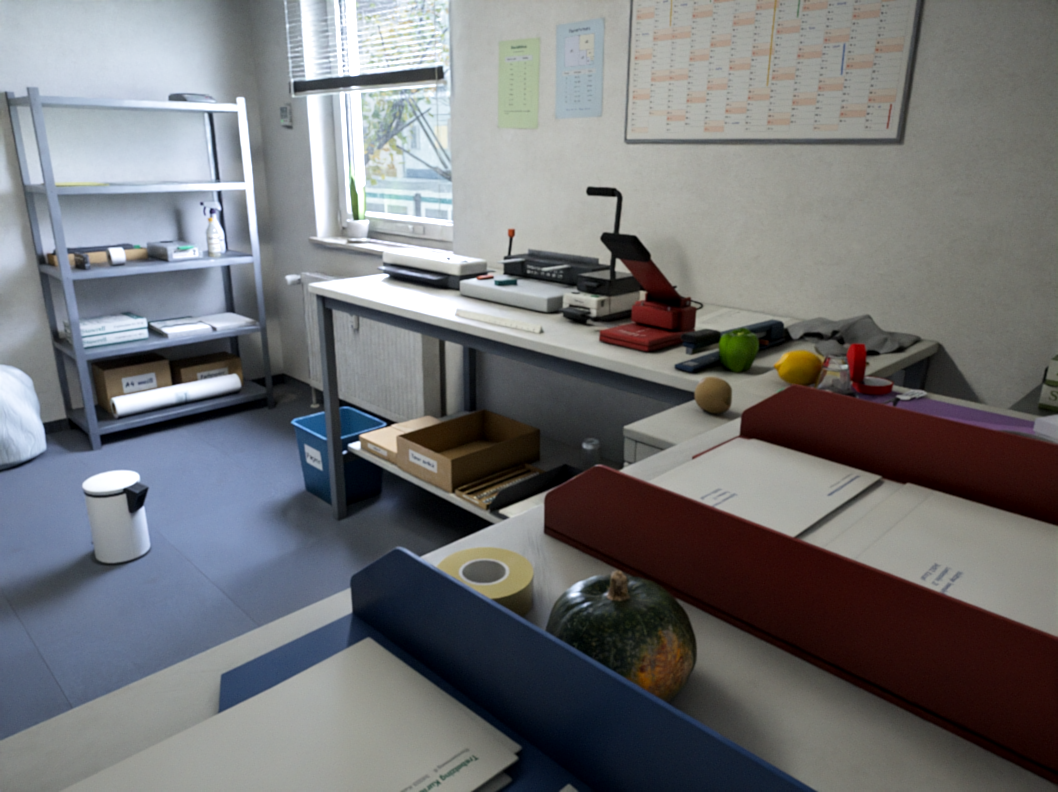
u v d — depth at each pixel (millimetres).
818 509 532
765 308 2240
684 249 2395
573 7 2503
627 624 343
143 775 306
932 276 1899
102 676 2040
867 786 318
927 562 464
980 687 334
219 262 3754
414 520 2908
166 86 3771
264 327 3994
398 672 367
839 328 1824
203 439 3691
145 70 3691
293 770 309
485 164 2954
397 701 348
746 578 411
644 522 456
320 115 3819
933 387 1952
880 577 356
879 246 1974
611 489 470
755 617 412
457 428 2838
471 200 3055
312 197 3915
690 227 2363
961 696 340
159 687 372
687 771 267
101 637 2201
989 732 335
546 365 1923
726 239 2283
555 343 1861
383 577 389
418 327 2280
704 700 367
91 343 3511
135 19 3612
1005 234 1768
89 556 2634
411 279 2701
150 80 3716
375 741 324
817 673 386
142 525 2621
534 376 3010
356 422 3204
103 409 3796
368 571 399
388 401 3544
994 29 1701
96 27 3510
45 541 2731
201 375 4010
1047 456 518
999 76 1712
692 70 2239
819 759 332
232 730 330
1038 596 429
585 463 2601
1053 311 1733
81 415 3709
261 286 3931
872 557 469
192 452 3534
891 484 581
